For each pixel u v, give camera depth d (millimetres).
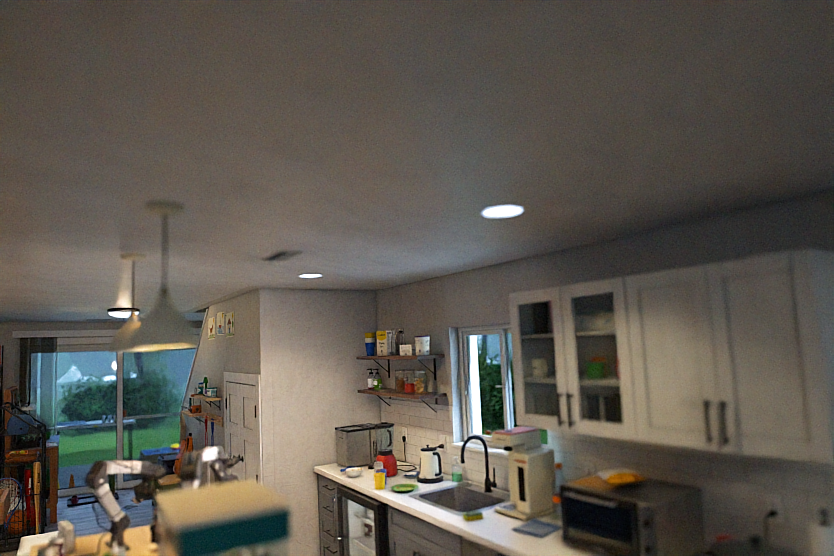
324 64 931
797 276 1746
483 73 990
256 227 2148
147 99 1018
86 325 7275
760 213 2153
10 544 5016
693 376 2050
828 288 1767
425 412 4111
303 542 4173
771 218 2116
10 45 803
